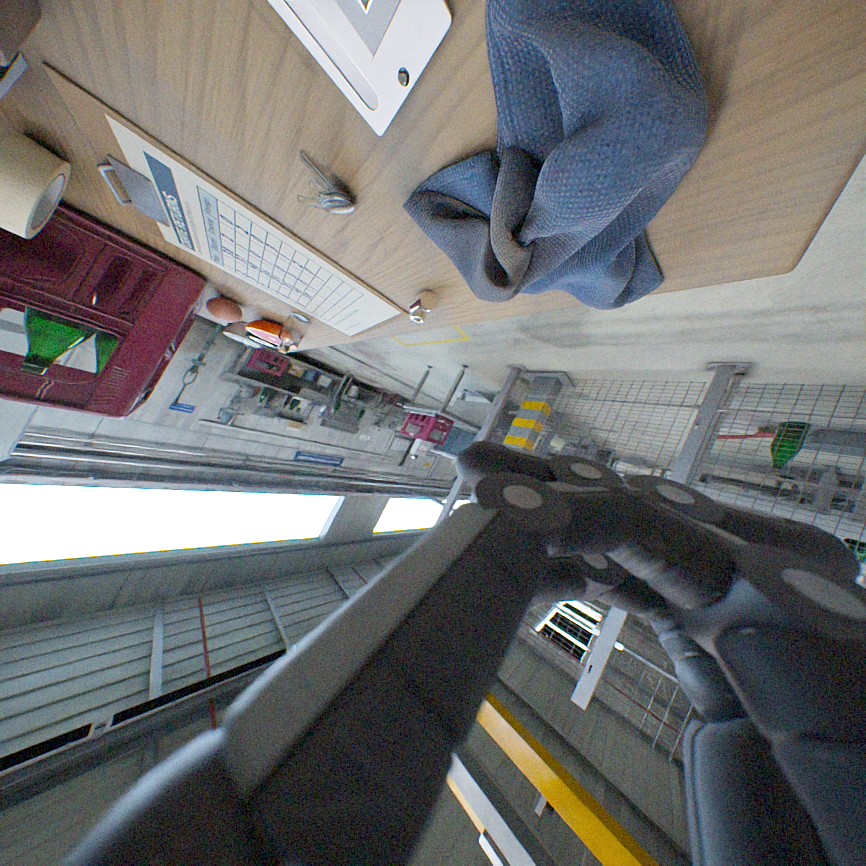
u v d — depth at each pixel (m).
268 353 3.522
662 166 0.108
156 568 3.833
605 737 3.863
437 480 7.961
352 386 4.683
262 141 0.181
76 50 0.158
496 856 1.474
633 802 3.032
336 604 5.002
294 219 0.248
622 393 1.972
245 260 0.346
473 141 0.146
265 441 4.322
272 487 4.433
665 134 0.098
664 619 0.064
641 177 0.109
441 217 0.184
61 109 0.202
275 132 0.172
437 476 7.899
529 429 1.955
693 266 0.181
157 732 2.463
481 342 1.798
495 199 0.143
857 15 0.083
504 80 0.116
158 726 2.493
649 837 2.819
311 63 0.133
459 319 0.345
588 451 4.129
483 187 0.157
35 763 1.949
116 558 3.573
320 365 4.453
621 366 1.576
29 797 1.927
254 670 3.014
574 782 1.917
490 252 0.174
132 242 0.377
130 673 2.943
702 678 0.052
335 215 0.228
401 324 0.412
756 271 0.172
